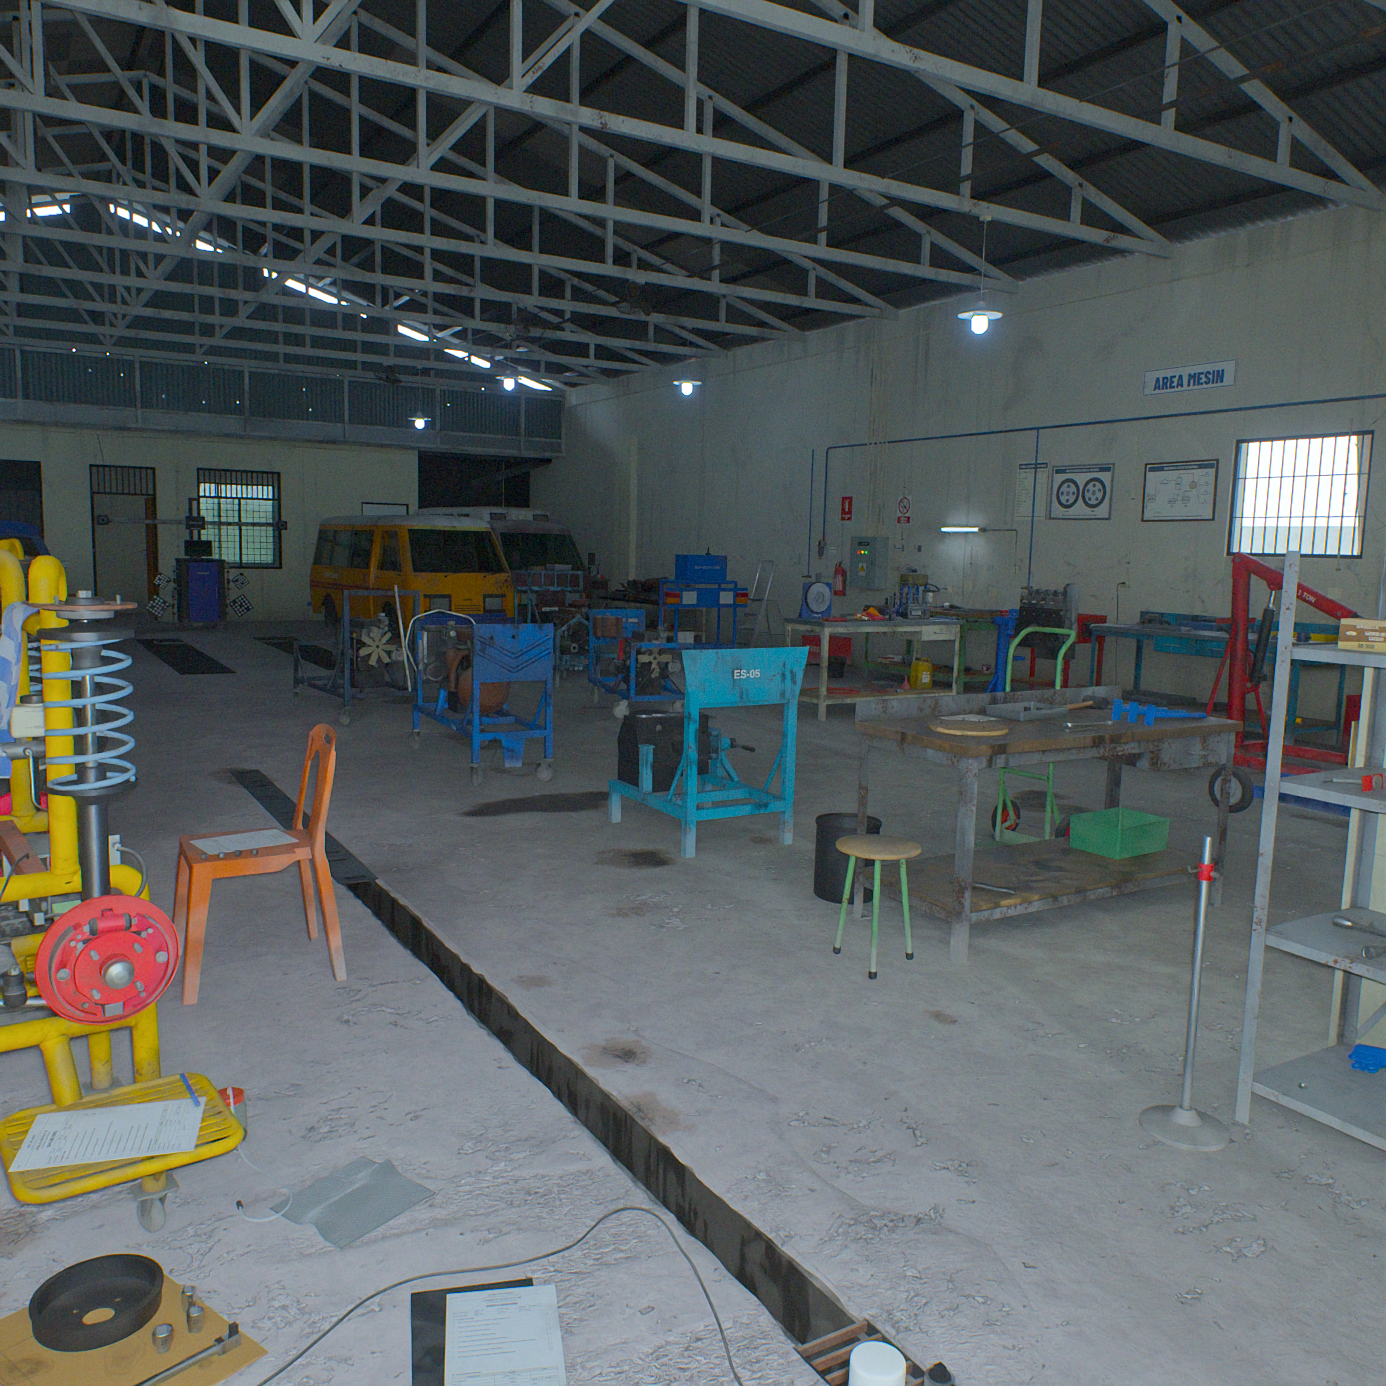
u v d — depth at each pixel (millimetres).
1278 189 9222
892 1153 2864
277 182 15154
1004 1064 3379
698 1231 2752
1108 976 4107
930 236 11383
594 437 20589
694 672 5408
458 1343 2133
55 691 2209
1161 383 10631
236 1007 3644
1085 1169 2813
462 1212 2566
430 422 20361
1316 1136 3003
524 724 7448
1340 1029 3296
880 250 12379
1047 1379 2094
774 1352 2145
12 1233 2447
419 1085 3156
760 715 10242
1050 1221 2590
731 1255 2628
